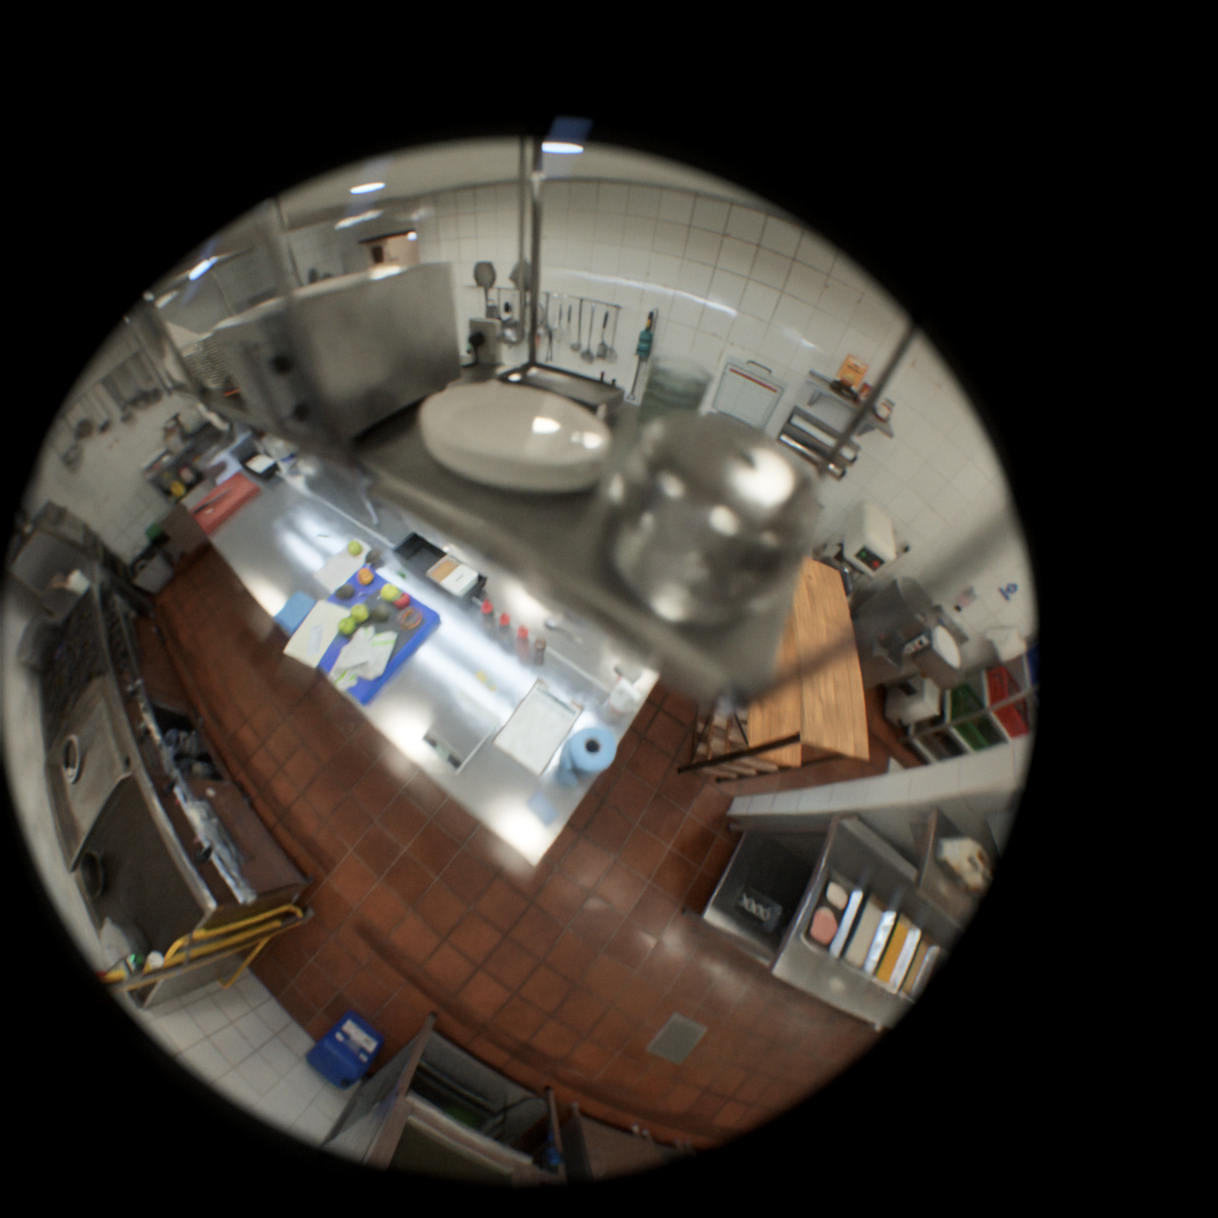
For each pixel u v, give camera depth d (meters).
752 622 0.415
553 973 1.472
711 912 1.405
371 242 1.838
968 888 0.447
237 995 1.119
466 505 0.505
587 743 1.113
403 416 0.646
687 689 0.405
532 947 1.538
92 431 1.397
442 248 1.667
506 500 0.509
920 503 1.184
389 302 0.419
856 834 0.967
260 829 1.557
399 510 0.545
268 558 1.631
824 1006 1.175
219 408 0.861
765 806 1.512
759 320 1.155
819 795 1.173
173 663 2.258
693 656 0.399
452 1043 1.275
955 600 1.278
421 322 0.494
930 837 0.573
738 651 0.396
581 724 1.248
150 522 2.483
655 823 1.819
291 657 2.281
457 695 1.259
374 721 1.249
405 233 1.621
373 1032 1.253
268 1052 0.917
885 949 0.692
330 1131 0.628
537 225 0.421
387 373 0.526
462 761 1.154
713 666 0.391
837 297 0.770
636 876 1.694
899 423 1.006
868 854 0.924
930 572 0.135
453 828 1.819
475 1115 0.867
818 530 0.297
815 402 1.299
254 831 1.495
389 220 1.530
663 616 0.417
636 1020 1.323
